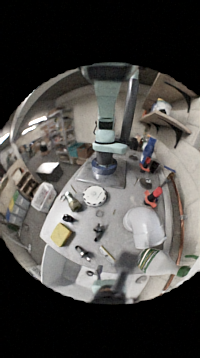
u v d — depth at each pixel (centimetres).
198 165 13.5
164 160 45.8
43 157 221.7
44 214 88.7
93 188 33.3
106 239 22.3
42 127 274.8
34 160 209.7
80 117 105.1
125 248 20.0
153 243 11.2
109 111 12.6
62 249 15.4
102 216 28.3
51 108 84.1
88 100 68.2
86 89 40.8
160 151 53.9
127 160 58.1
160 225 14.3
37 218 77.6
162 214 30.0
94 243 20.6
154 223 14.7
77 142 165.9
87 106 81.5
